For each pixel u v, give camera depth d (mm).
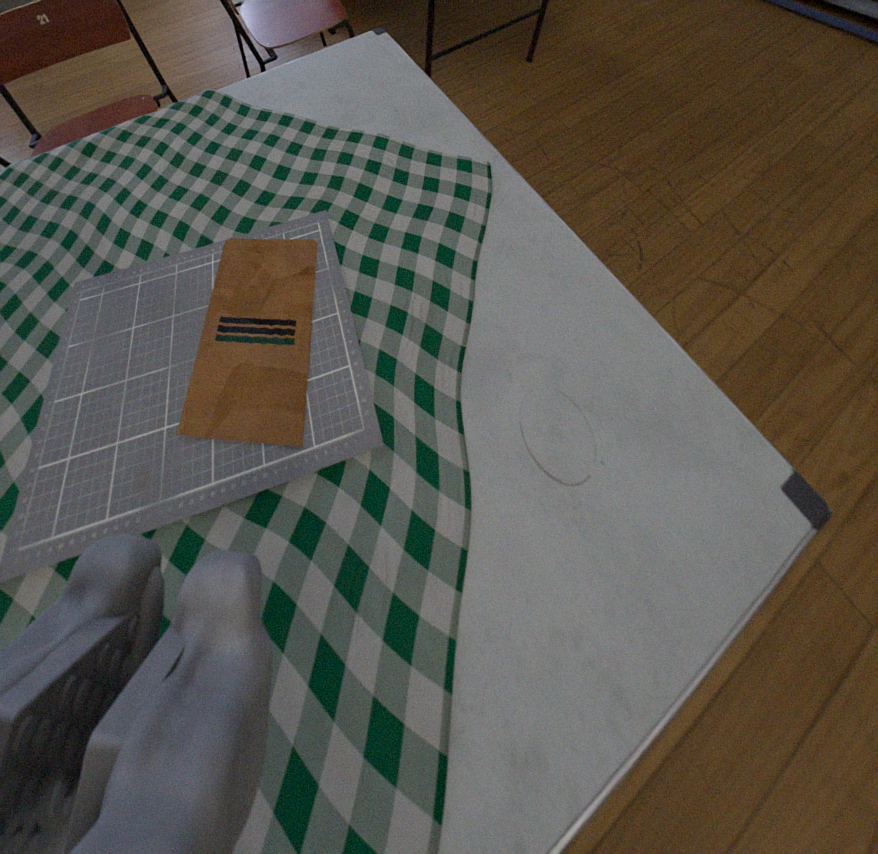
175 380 372
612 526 265
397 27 1988
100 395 368
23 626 258
